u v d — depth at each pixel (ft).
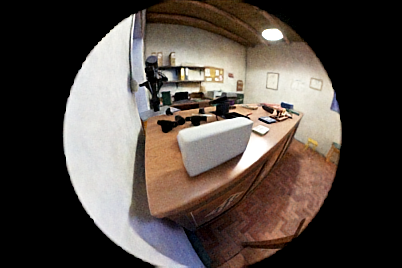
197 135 0.524
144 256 0.198
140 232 0.360
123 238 0.192
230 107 2.344
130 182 0.645
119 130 0.719
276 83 6.819
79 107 0.202
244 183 1.344
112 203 0.292
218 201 1.113
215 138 0.571
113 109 0.626
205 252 1.329
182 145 0.568
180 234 1.310
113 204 0.295
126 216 0.344
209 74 7.687
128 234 0.247
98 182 0.260
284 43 4.090
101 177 0.300
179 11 2.669
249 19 2.979
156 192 0.507
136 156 1.079
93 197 0.182
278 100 7.297
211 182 0.599
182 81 6.593
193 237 1.760
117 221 0.243
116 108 0.696
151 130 1.321
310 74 3.535
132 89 1.331
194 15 3.257
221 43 6.535
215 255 1.229
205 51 6.422
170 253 0.461
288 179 3.180
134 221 0.388
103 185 0.290
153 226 0.598
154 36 4.027
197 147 0.530
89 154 0.255
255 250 0.933
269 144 0.970
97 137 0.354
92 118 0.318
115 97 0.674
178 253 0.593
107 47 0.338
